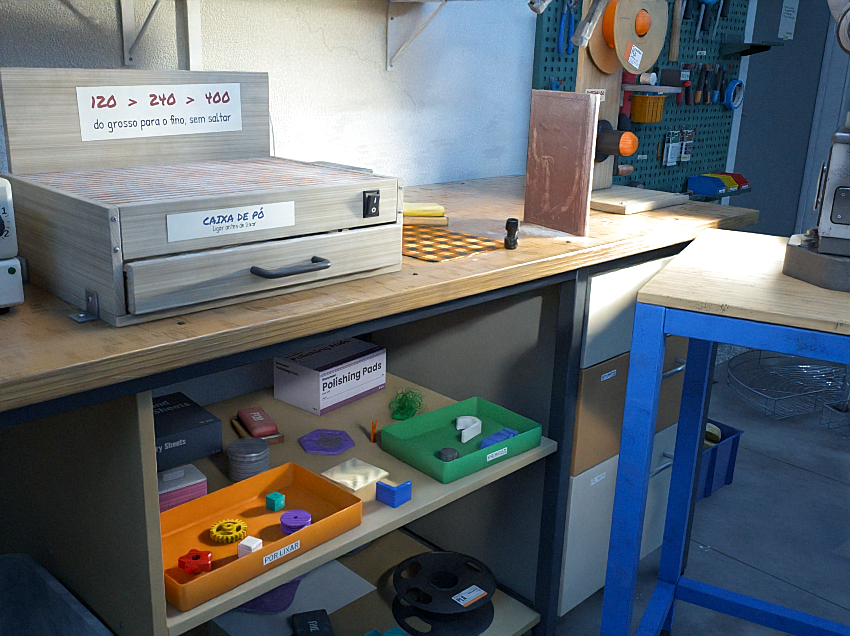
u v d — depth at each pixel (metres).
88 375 0.804
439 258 1.253
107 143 1.149
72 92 1.101
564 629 1.838
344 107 1.820
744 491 2.466
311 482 1.299
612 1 1.720
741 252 1.401
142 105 1.171
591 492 1.621
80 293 0.954
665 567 1.776
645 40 1.734
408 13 1.886
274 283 1.016
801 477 2.563
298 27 1.691
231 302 0.996
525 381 1.599
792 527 2.281
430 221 1.496
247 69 1.632
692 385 1.653
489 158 2.193
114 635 1.078
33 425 1.155
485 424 1.576
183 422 1.407
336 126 1.816
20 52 1.339
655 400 1.179
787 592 1.996
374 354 1.687
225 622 1.577
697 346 1.629
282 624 1.577
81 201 0.905
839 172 1.147
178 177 1.094
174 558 1.128
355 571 1.747
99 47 1.424
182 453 1.386
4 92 1.044
